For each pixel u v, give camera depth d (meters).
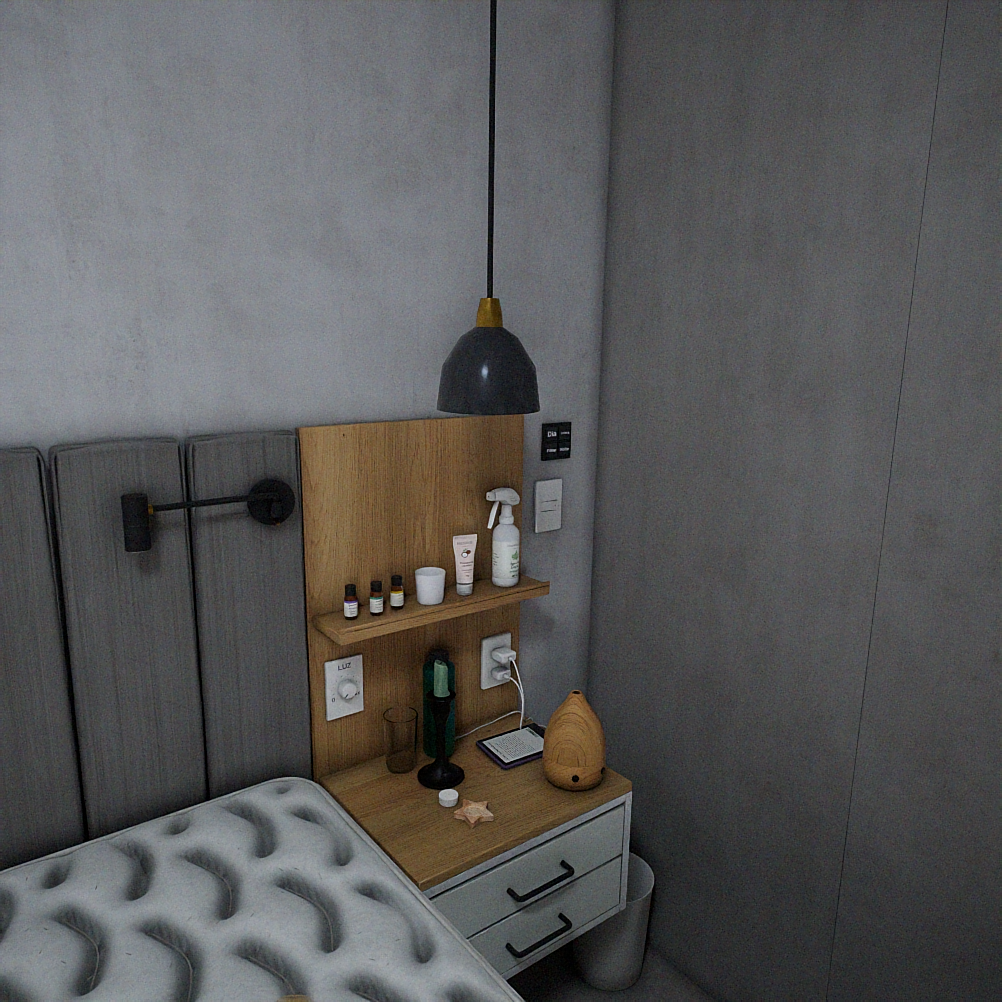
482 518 1.700
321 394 1.443
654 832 1.895
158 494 1.261
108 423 1.235
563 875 1.433
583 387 1.837
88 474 1.195
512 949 1.409
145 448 1.235
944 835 1.338
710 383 1.613
